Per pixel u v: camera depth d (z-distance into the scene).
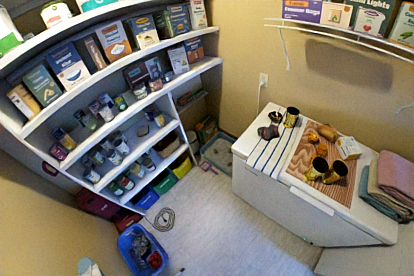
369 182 0.364
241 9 0.732
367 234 0.317
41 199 0.525
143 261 0.948
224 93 1.444
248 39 0.865
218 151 1.699
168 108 1.084
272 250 0.893
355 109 0.581
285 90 0.920
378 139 0.520
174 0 0.774
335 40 0.476
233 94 1.358
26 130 0.345
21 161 0.506
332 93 0.658
